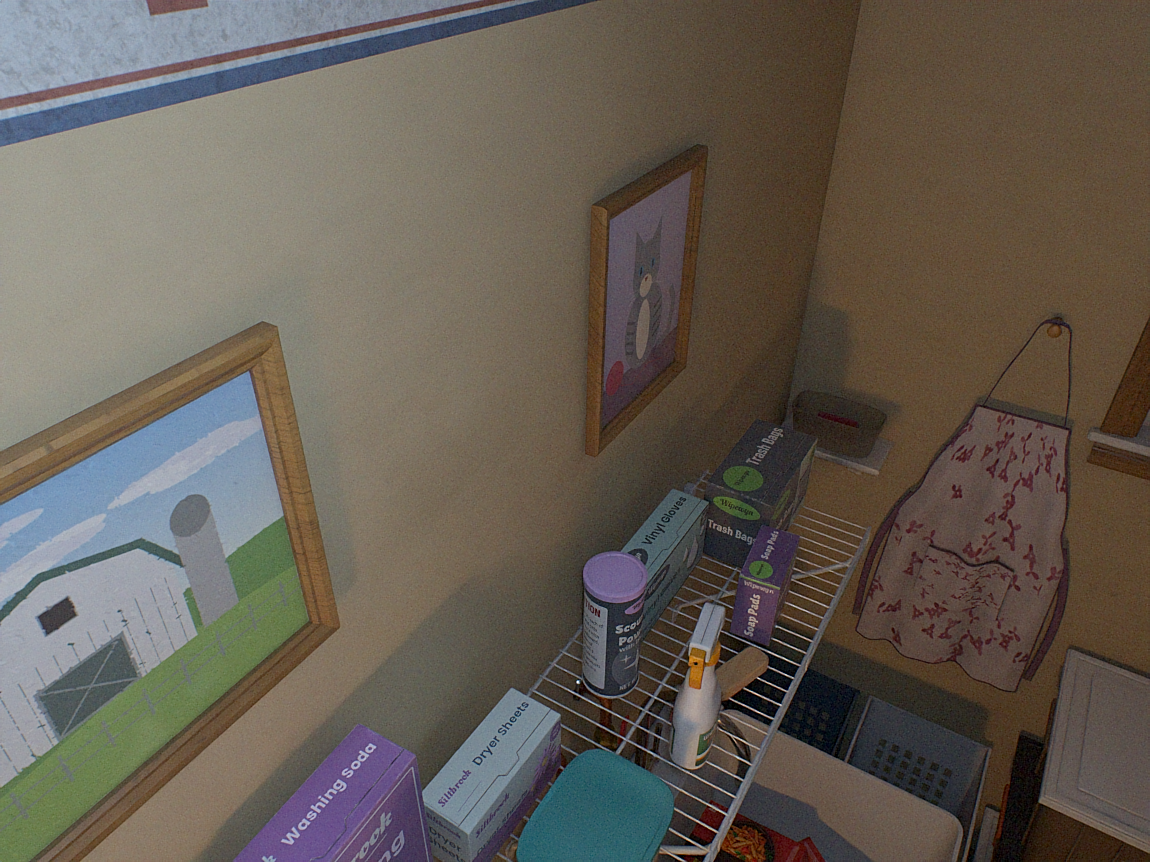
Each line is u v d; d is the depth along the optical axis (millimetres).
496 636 1006
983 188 1535
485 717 1050
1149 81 1335
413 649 850
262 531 598
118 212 449
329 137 556
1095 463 1650
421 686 887
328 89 543
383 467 715
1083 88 1384
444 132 652
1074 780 1604
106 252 450
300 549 629
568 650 1228
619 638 1042
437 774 904
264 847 663
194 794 638
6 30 378
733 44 1072
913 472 1890
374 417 685
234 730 655
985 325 1651
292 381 594
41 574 461
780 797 1845
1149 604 1748
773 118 1286
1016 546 1799
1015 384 1675
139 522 506
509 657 1057
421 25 596
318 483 651
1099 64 1358
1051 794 1575
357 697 789
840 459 1823
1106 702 1746
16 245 410
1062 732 1686
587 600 1033
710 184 1149
